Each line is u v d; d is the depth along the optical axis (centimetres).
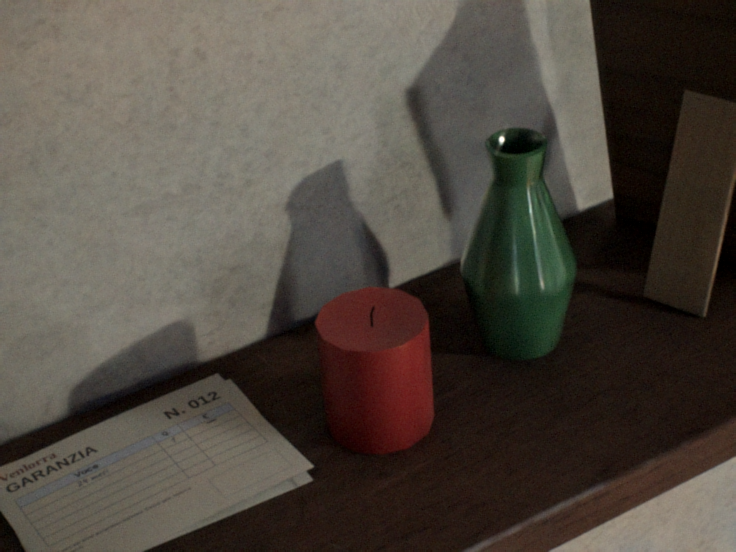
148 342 86.1
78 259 81.1
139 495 78.4
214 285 86.7
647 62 86.5
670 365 84.9
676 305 89.1
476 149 92.5
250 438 81.7
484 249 82.9
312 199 87.6
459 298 91.9
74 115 76.9
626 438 80.0
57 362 83.5
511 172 80.4
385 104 87.1
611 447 79.4
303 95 83.8
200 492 78.3
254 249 87.0
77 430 83.9
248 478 78.9
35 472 80.6
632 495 78.8
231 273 87.0
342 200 88.8
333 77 84.3
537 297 82.8
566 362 85.8
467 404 83.3
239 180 84.2
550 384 84.3
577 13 91.7
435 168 91.4
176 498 78.0
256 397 85.2
